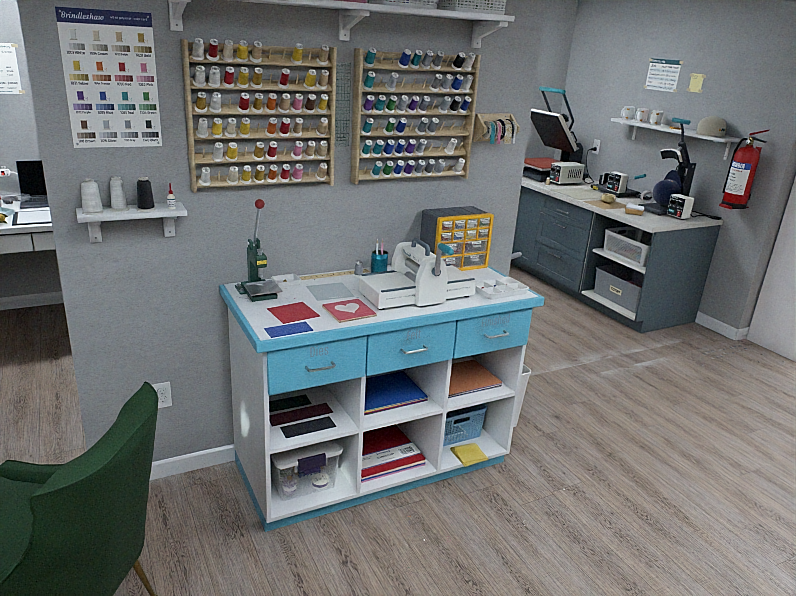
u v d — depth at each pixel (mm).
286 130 2349
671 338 4341
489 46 2672
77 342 2349
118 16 2025
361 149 2565
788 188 4007
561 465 2956
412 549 2418
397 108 2542
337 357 2243
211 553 2341
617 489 2819
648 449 3116
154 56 2113
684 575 2378
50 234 3442
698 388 3714
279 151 2415
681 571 2395
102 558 1598
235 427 2734
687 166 4378
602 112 5185
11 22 3606
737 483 2909
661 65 4623
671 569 2402
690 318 4589
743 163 3989
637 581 2338
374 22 2411
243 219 2464
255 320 2219
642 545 2509
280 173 2450
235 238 2477
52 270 4191
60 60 2000
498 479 2834
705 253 4386
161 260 2378
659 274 4243
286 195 2507
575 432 3215
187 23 2124
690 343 4284
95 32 2012
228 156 2298
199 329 2550
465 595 2233
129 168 2209
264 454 2294
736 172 4030
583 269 4702
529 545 2473
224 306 2562
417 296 2379
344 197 2625
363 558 2362
